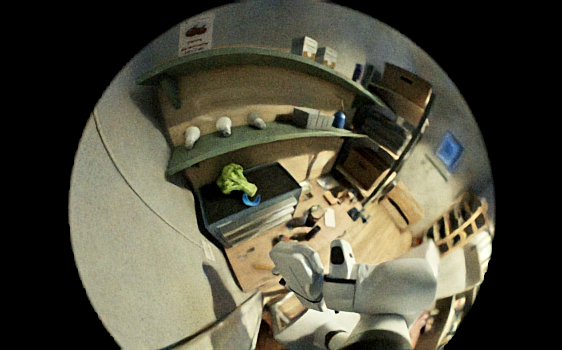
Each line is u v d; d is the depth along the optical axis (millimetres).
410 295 62
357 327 90
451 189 682
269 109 407
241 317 276
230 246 637
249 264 614
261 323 974
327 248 1603
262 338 850
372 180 857
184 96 190
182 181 413
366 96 373
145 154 147
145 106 95
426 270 63
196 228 417
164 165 257
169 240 197
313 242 726
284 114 459
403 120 1150
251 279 568
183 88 163
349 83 260
